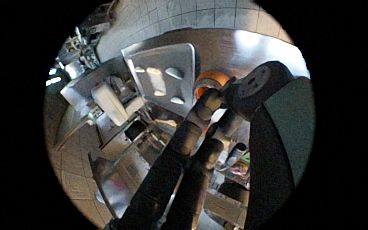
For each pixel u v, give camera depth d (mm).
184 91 294
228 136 73
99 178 293
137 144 623
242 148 136
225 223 308
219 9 394
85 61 3342
